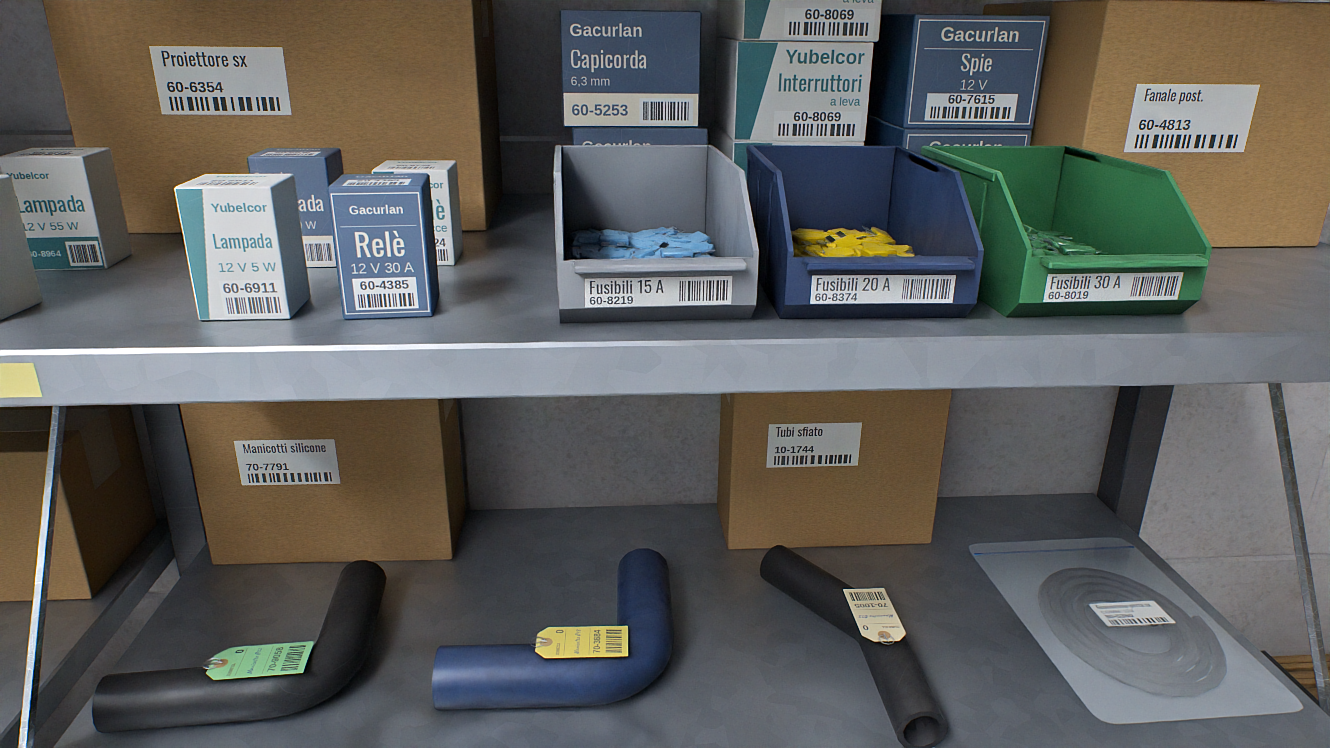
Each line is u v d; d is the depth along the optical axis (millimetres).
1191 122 629
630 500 1004
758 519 888
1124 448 964
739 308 484
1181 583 854
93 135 644
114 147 648
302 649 684
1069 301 491
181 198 457
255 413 809
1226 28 608
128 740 655
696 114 658
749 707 693
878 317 499
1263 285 573
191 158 655
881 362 472
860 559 886
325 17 629
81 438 797
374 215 468
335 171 584
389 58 642
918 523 903
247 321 483
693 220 625
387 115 656
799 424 852
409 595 823
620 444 977
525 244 655
